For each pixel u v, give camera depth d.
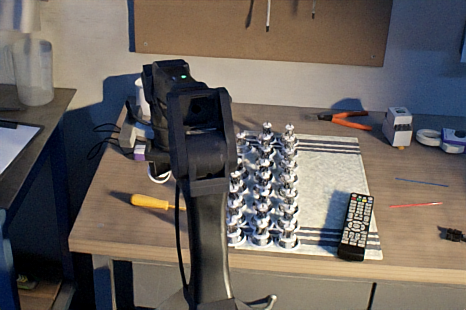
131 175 1.470
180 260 0.967
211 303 0.913
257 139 1.590
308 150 1.550
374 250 1.224
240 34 1.673
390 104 1.717
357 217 1.283
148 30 1.707
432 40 1.619
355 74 1.694
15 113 1.693
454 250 1.222
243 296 1.319
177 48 1.718
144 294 1.358
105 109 1.859
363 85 1.704
